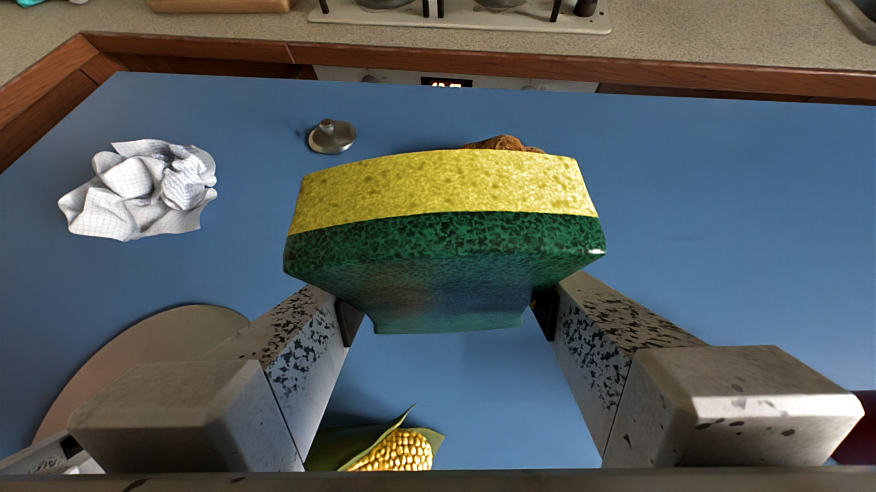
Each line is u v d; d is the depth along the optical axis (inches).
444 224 2.14
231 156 15.27
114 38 22.50
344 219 2.30
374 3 21.72
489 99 16.44
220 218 13.35
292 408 2.23
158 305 11.45
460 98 16.61
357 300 3.05
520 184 2.38
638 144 14.25
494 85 22.05
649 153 13.94
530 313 10.57
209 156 13.78
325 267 2.22
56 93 23.00
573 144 14.47
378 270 2.31
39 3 25.69
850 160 13.15
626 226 12.10
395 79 23.12
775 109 14.94
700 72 17.19
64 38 22.34
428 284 2.67
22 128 21.58
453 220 2.15
